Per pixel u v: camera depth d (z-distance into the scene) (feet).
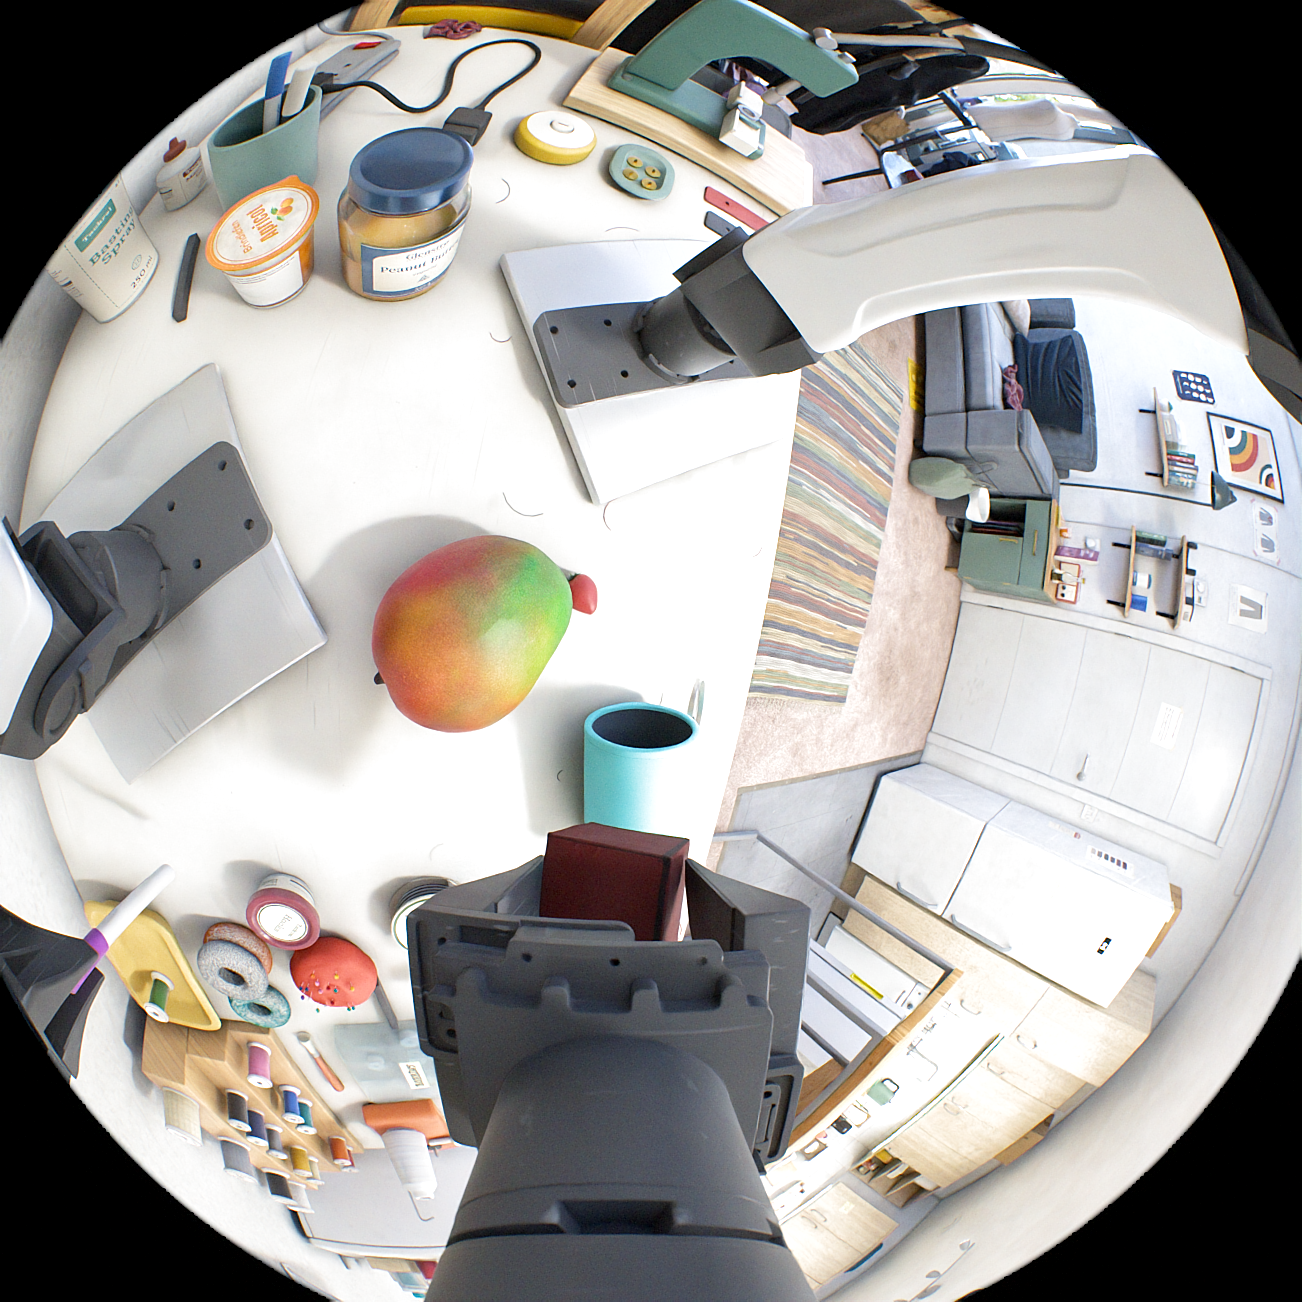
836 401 4.625
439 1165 1.106
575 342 0.789
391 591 0.675
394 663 0.634
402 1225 0.592
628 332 0.837
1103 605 5.036
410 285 0.590
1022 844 4.663
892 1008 4.547
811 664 5.348
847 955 6.995
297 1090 0.747
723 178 0.878
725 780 1.426
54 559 0.227
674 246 0.849
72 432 0.278
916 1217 2.995
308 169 0.332
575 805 1.153
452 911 0.320
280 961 0.778
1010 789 6.380
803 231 0.370
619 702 1.148
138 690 0.506
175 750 0.600
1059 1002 3.361
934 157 3.752
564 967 0.278
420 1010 0.287
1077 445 4.428
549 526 0.950
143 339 0.332
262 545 0.598
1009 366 4.380
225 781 0.677
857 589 5.533
